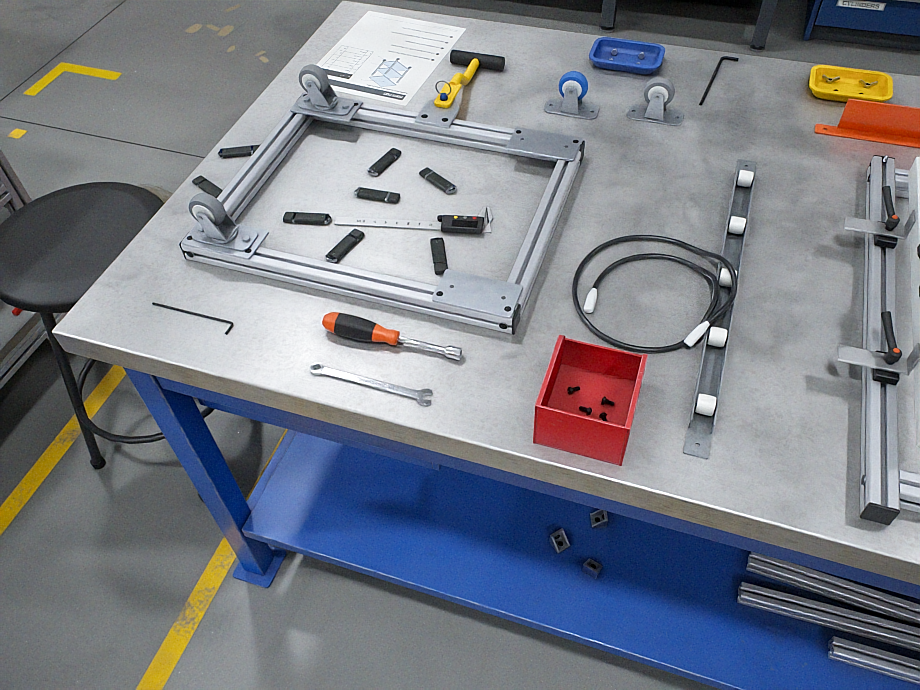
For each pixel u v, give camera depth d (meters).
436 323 1.042
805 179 1.206
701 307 1.044
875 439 0.870
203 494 1.445
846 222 1.073
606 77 1.408
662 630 1.385
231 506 1.482
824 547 0.842
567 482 0.915
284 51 3.119
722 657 1.353
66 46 3.192
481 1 3.328
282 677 1.569
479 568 1.470
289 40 3.173
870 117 1.254
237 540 1.577
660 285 1.073
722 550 1.477
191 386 1.145
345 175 1.252
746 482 0.874
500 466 0.938
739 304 1.045
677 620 1.396
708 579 1.442
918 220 1.017
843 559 0.847
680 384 0.964
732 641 1.370
